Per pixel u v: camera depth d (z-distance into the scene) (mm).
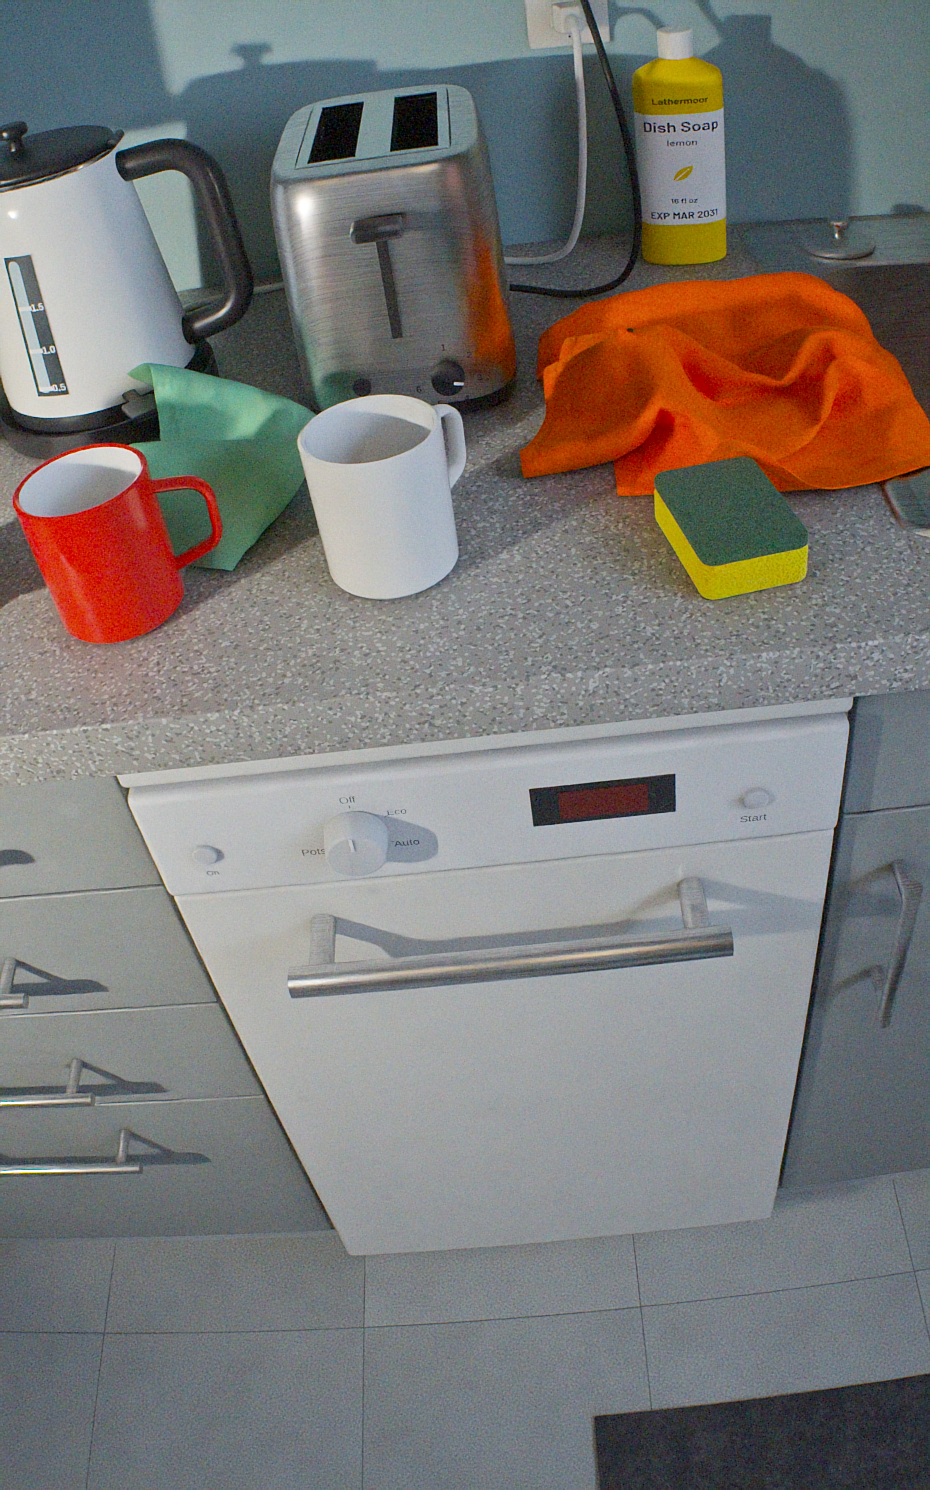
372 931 864
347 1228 1207
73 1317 1336
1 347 885
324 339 835
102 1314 1337
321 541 789
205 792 761
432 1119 1051
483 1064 990
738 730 743
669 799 774
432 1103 1032
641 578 722
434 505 703
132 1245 1400
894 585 692
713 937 793
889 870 857
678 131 956
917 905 817
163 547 724
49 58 975
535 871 824
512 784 761
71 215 812
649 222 1021
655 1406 1200
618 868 825
